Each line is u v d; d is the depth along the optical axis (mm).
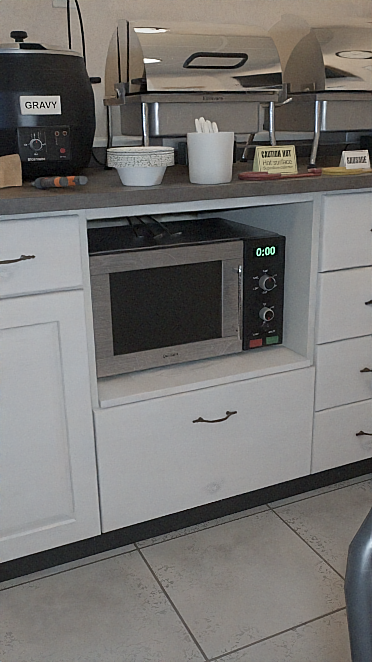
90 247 1522
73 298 1336
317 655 1314
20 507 1420
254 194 1413
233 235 1641
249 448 1648
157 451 1531
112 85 1734
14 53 1428
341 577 1536
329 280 1605
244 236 1626
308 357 1674
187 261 1535
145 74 1501
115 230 1748
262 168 1570
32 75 1440
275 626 1391
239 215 1880
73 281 1325
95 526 1517
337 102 1741
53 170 1539
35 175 1536
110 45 1703
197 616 1423
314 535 1690
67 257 1306
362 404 1775
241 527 1728
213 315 1625
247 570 1564
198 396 1537
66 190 1318
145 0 1876
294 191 1454
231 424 1602
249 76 1608
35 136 1464
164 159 1350
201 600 1470
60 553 1585
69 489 1466
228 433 1606
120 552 1637
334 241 1578
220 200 1439
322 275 1593
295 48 1747
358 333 1695
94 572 1567
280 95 1824
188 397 1525
